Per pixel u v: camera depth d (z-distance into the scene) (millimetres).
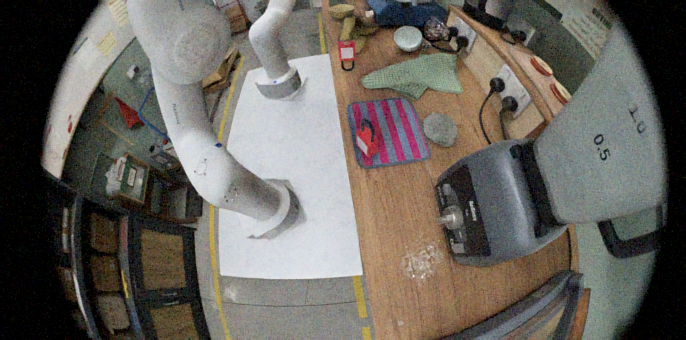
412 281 284
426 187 336
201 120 244
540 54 290
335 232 456
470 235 221
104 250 360
